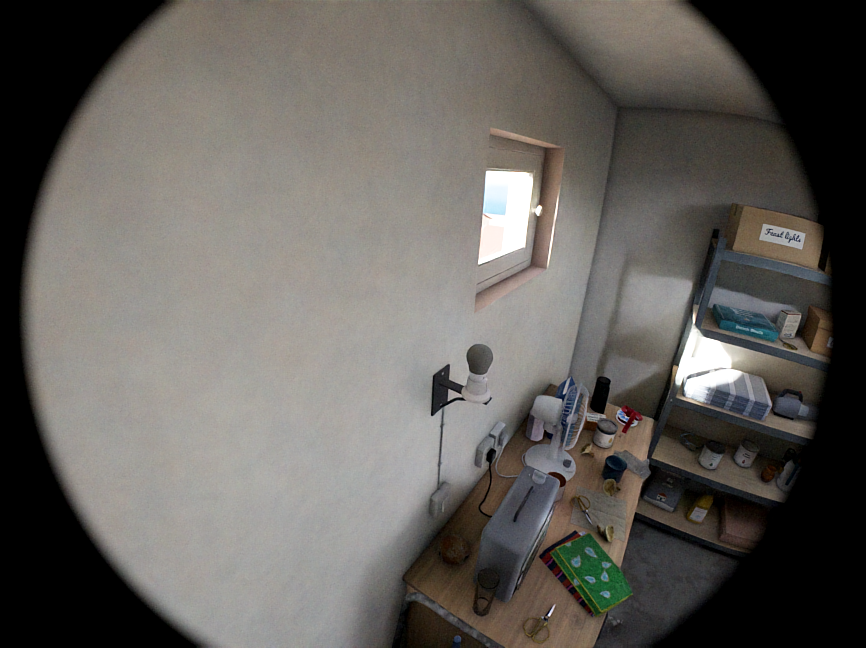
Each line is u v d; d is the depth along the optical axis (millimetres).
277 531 539
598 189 1826
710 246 1750
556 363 2014
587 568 994
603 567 994
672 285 1924
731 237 1483
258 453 476
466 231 791
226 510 450
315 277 485
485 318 1005
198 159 326
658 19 698
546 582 982
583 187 1551
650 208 1880
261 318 432
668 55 928
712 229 1725
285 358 477
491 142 922
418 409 818
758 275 1646
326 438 584
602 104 1524
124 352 313
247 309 414
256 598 530
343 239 508
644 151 1811
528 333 1395
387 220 573
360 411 642
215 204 353
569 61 1065
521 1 725
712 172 1647
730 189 1619
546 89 964
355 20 421
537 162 1217
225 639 485
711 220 1716
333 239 493
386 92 499
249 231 391
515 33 750
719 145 1589
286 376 486
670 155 1742
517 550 825
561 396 1490
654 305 2013
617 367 2249
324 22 388
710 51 804
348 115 458
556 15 781
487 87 713
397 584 992
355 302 560
